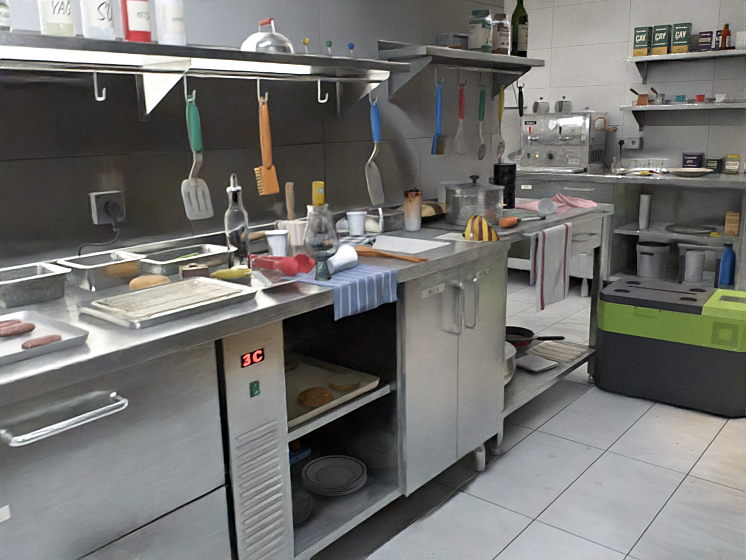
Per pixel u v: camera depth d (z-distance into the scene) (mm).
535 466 2568
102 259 1830
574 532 2156
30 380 1131
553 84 5380
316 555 2067
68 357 1211
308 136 2447
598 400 3151
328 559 2047
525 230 2518
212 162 2144
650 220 5079
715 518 2216
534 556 2042
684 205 4905
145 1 1674
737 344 2853
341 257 1822
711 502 2307
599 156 5096
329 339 2167
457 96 3134
